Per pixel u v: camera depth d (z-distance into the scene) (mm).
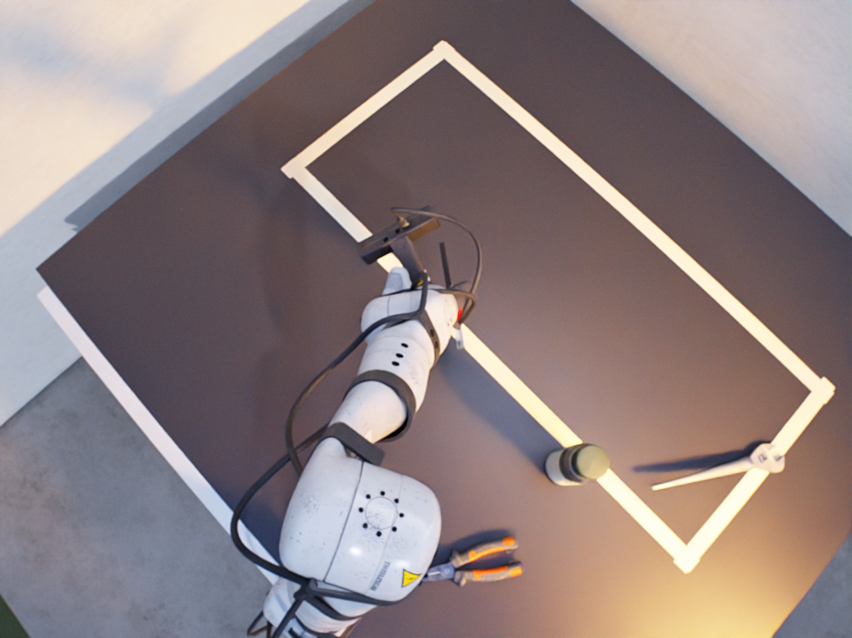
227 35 1369
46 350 1755
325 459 443
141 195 1261
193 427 1137
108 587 1743
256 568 1766
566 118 1321
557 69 1354
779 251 1246
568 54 1366
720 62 1499
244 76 1516
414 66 1350
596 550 1088
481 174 1282
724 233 1255
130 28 1165
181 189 1265
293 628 753
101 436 1859
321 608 538
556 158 1294
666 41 1587
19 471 1826
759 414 1156
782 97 1426
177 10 1215
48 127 1196
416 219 897
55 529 1783
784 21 1284
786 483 1121
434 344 662
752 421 1152
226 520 1097
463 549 1087
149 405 1147
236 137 1299
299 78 1339
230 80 1490
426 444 1135
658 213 1264
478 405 1155
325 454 450
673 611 1061
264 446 1130
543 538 1093
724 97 1567
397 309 698
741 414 1156
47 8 1005
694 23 1477
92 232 1238
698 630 1052
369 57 1356
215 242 1235
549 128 1313
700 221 1261
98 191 1441
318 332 1188
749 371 1178
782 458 1125
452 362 1176
